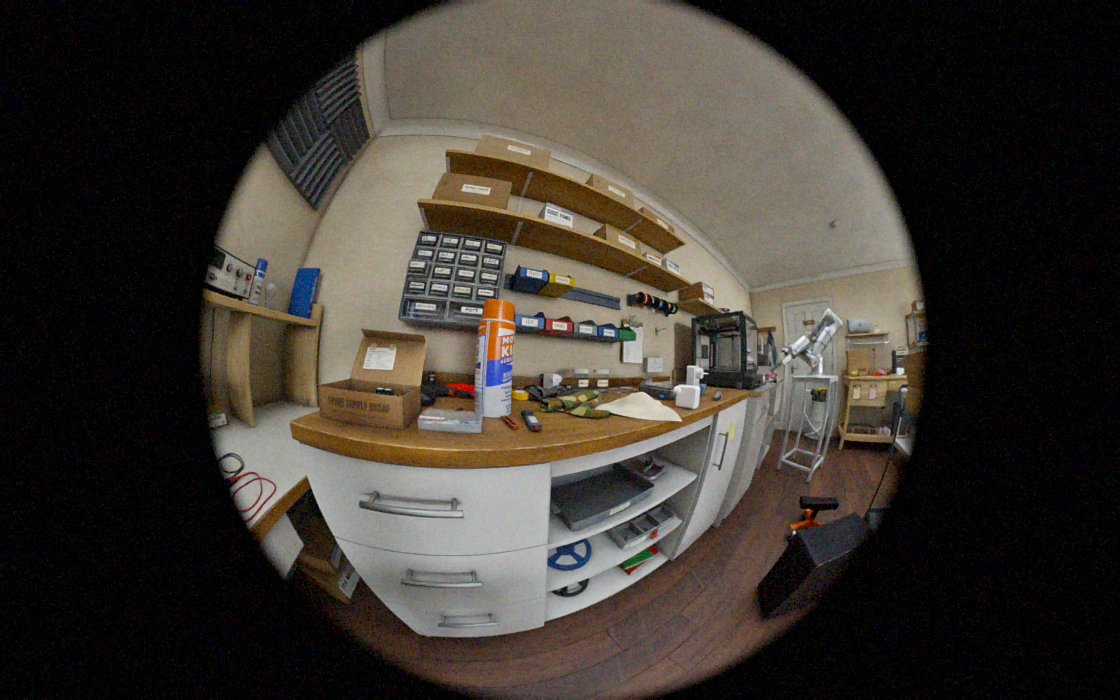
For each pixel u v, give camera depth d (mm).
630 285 1093
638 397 490
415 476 188
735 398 586
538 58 272
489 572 204
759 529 470
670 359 1224
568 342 907
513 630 177
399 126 457
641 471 584
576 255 894
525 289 789
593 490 508
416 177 597
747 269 1892
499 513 231
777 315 1970
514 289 792
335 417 167
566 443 277
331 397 167
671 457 657
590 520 350
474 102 487
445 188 509
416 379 329
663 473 569
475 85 378
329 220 402
